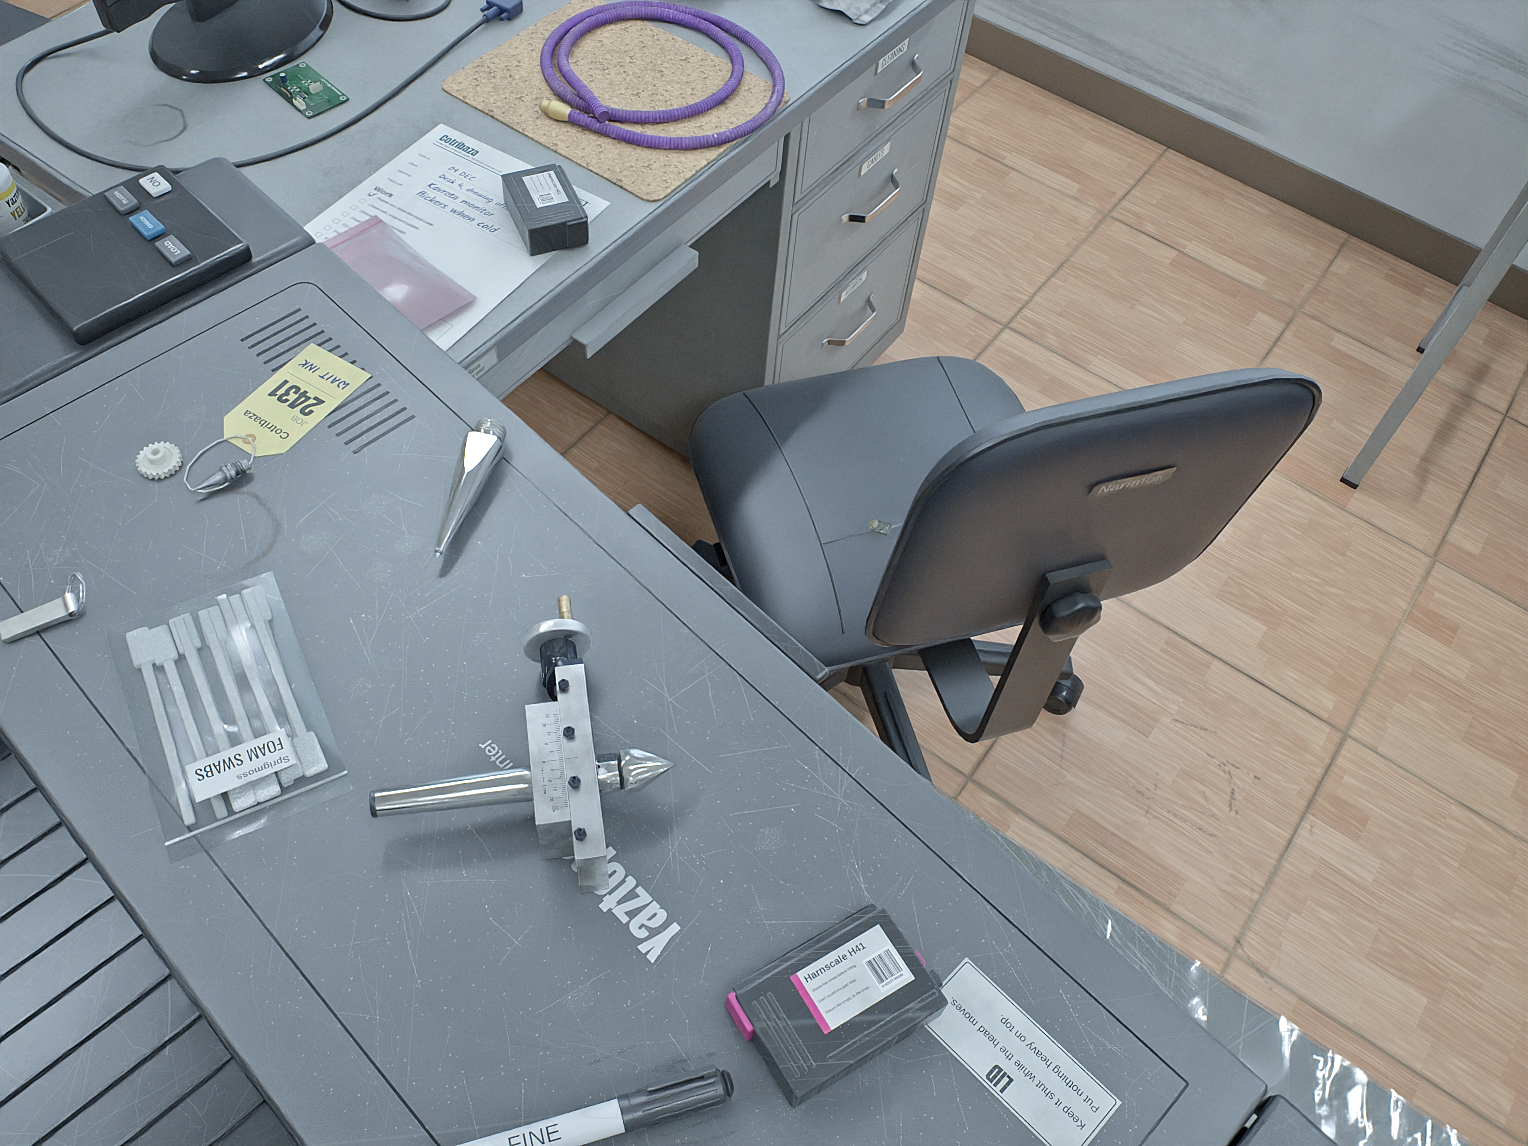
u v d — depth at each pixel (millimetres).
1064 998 614
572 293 1185
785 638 724
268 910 611
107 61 1316
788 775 672
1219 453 978
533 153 1274
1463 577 2010
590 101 1283
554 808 606
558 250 1194
